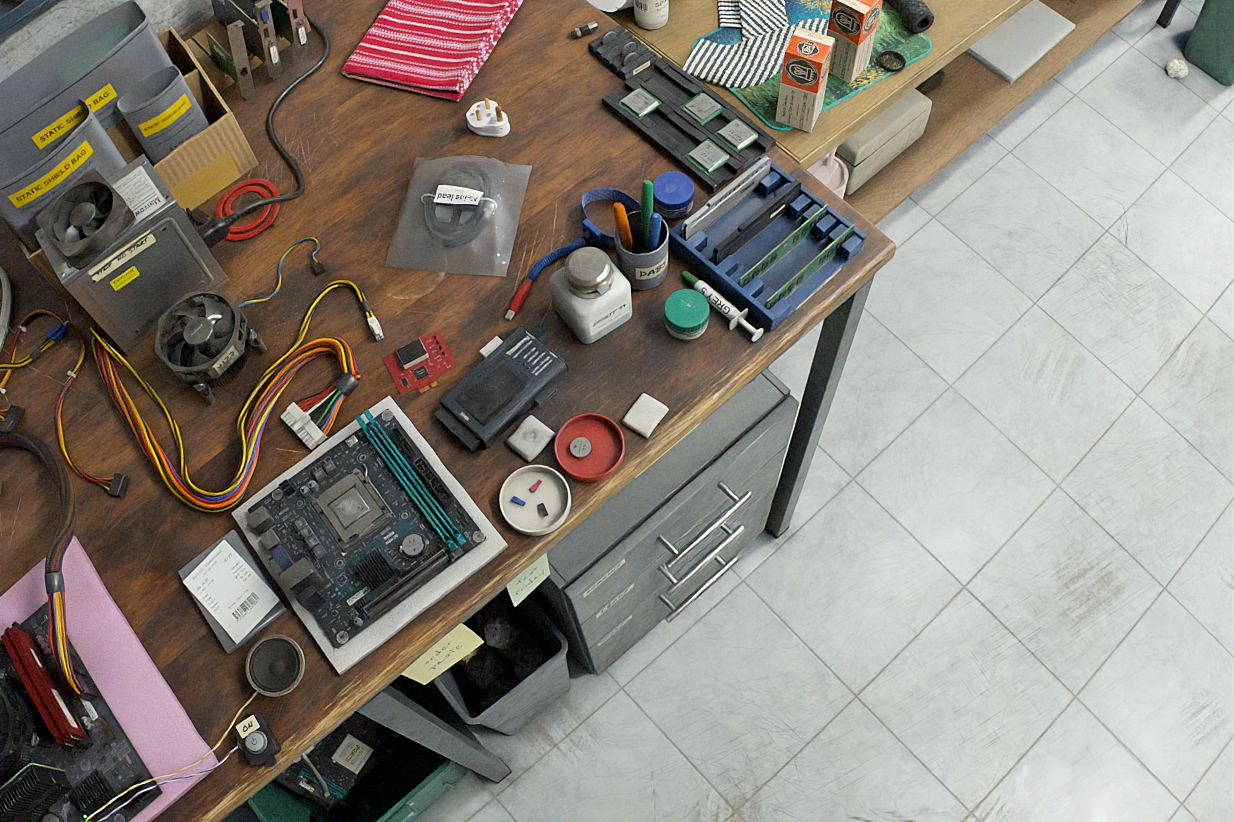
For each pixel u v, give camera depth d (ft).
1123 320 6.812
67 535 2.877
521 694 4.898
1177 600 5.938
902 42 4.650
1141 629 5.873
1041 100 7.699
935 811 5.481
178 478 3.115
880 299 6.926
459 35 3.905
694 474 4.317
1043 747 5.603
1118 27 8.081
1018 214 7.214
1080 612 5.942
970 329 6.808
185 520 3.095
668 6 4.792
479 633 5.560
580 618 4.430
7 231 3.637
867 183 6.549
